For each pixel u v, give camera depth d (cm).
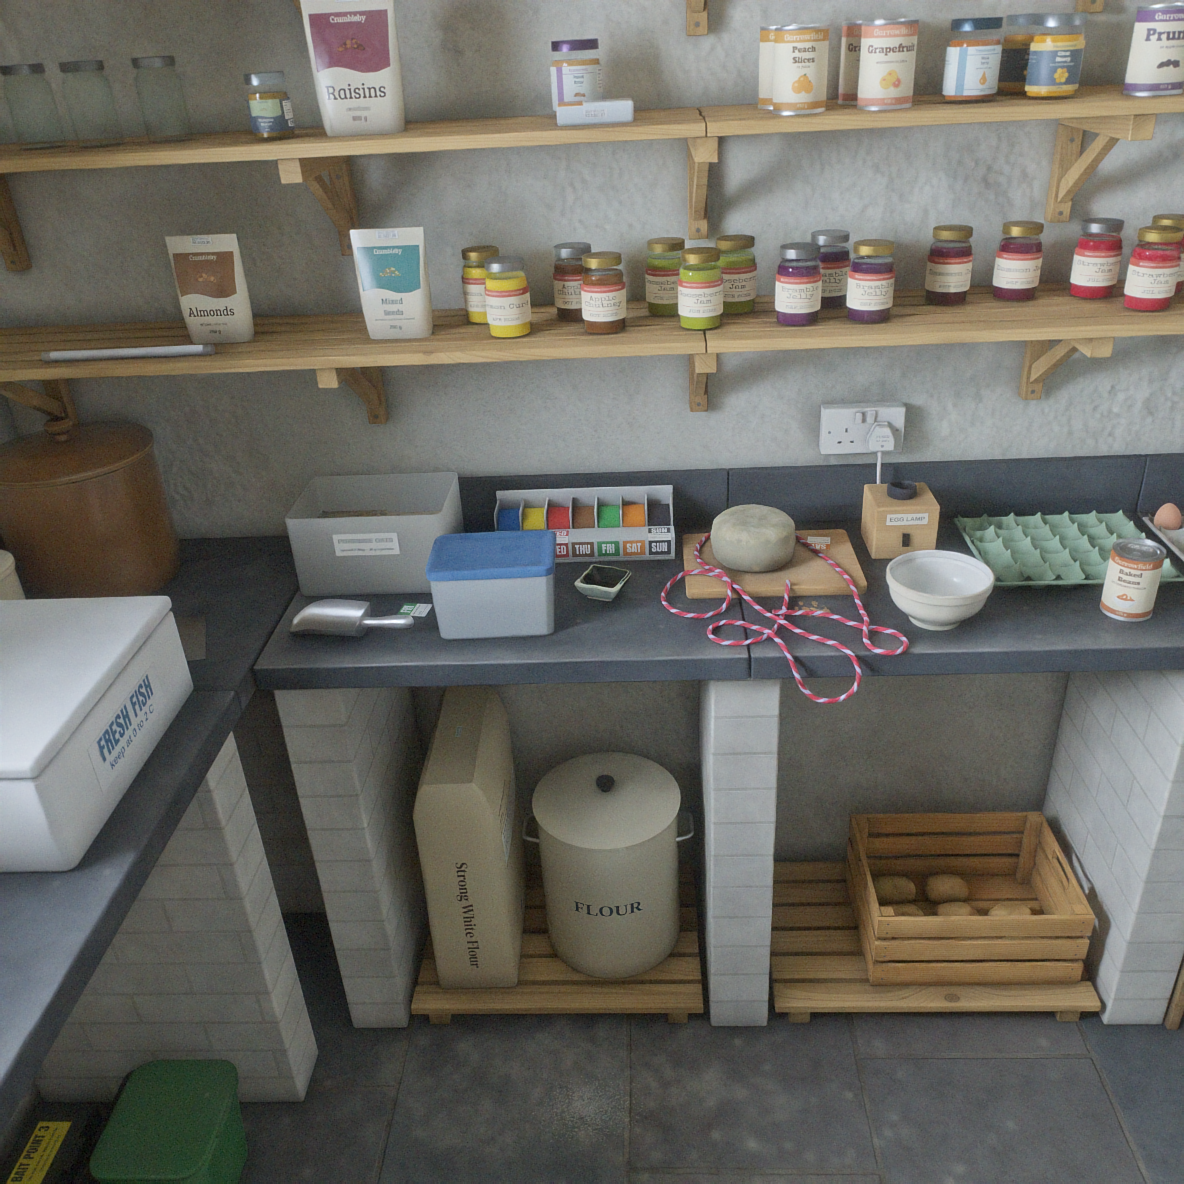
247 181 176.1
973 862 228.5
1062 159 167.2
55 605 151.5
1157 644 157.3
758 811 181.4
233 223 179.5
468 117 170.1
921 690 220.4
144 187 177.2
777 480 196.3
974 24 142.0
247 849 174.7
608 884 200.1
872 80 145.1
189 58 167.4
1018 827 223.3
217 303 167.9
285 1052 191.4
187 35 165.8
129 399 195.5
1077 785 213.8
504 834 201.6
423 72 167.2
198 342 171.4
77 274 184.6
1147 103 139.7
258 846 179.5
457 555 167.3
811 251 156.5
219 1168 175.9
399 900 208.2
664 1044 205.6
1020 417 191.0
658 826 199.2
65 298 186.8
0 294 186.9
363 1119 194.8
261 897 180.2
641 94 167.6
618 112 148.0
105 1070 195.8
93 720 130.9
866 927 209.6
